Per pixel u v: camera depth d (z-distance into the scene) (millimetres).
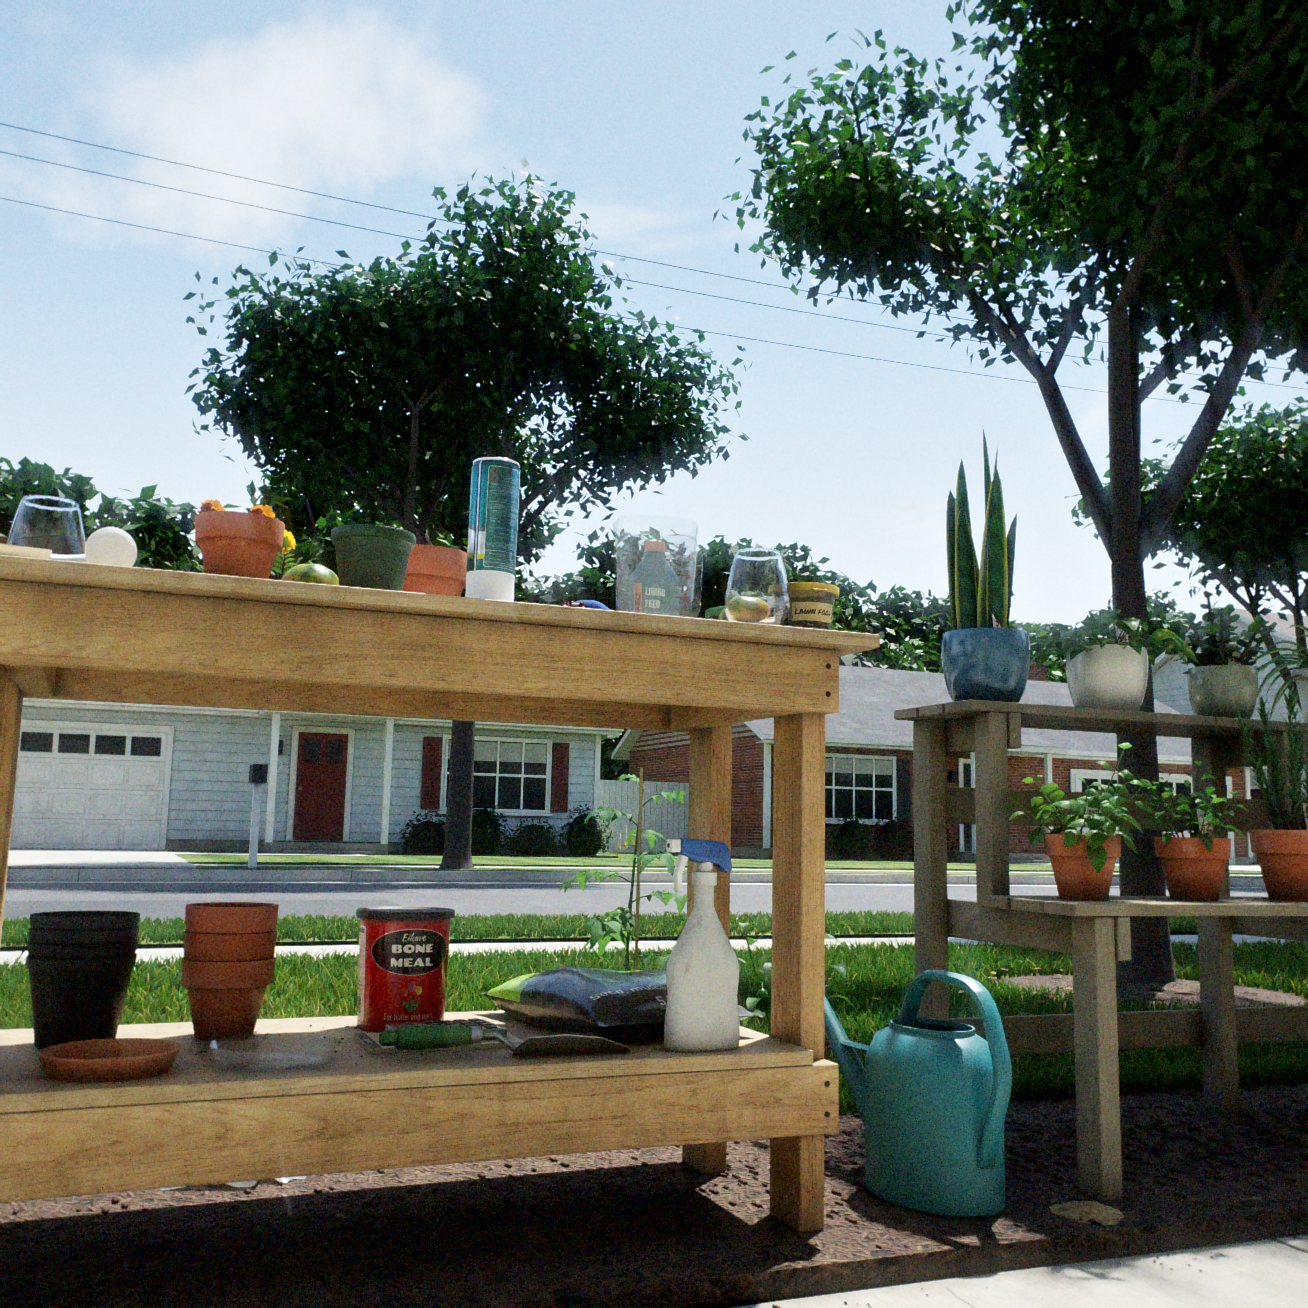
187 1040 1708
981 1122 1825
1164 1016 2605
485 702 2048
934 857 2373
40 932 1627
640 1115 1623
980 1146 1812
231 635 1498
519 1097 1566
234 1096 1444
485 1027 1724
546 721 2083
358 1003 1831
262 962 1729
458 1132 1534
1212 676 2555
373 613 1564
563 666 1650
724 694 1734
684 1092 1648
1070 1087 2698
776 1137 1692
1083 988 1979
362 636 1556
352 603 1521
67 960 1617
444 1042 1603
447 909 1905
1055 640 2452
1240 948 6246
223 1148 1434
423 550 1880
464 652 1602
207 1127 1430
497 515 1628
